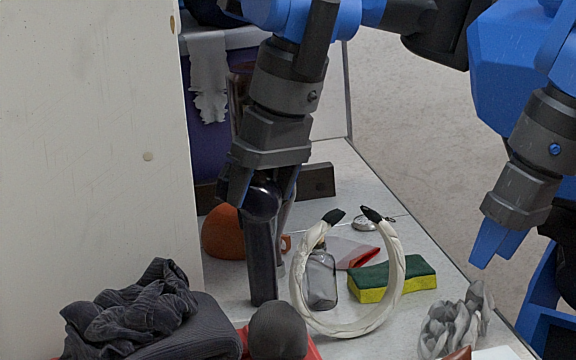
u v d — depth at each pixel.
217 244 2.004
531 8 1.868
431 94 2.489
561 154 1.573
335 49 2.420
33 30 1.407
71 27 1.415
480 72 1.877
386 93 2.469
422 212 2.563
